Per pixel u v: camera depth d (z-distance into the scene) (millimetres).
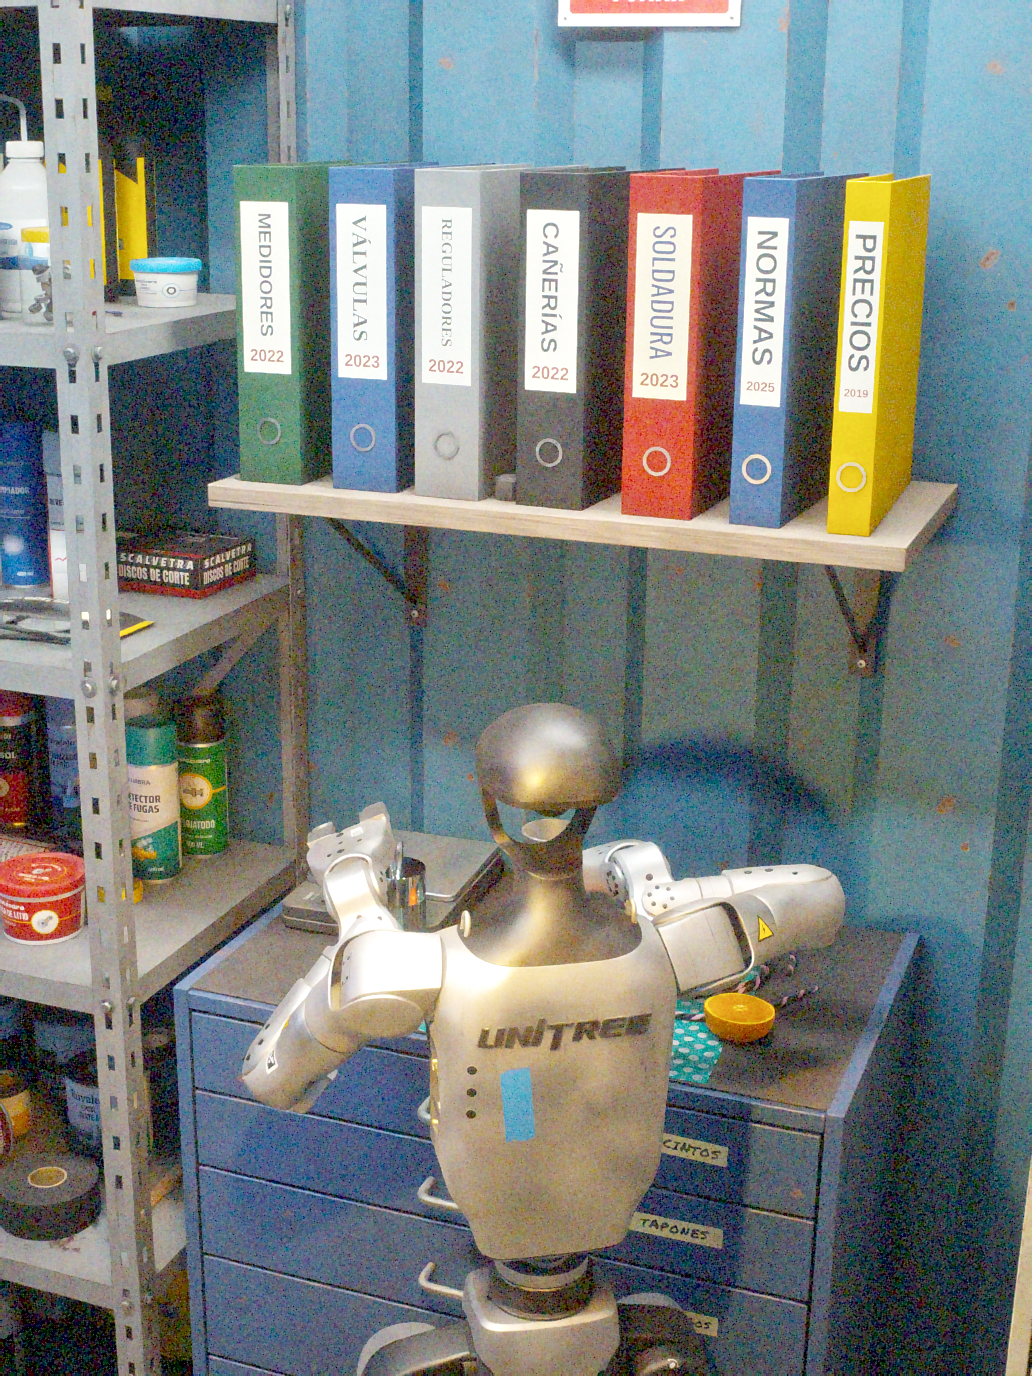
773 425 1740
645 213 1729
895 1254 2275
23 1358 2549
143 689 2398
